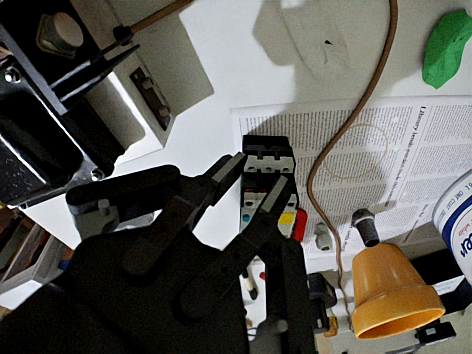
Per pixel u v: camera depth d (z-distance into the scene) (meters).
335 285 0.492
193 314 0.080
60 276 0.085
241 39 0.188
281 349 0.092
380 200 0.316
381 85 0.212
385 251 0.368
